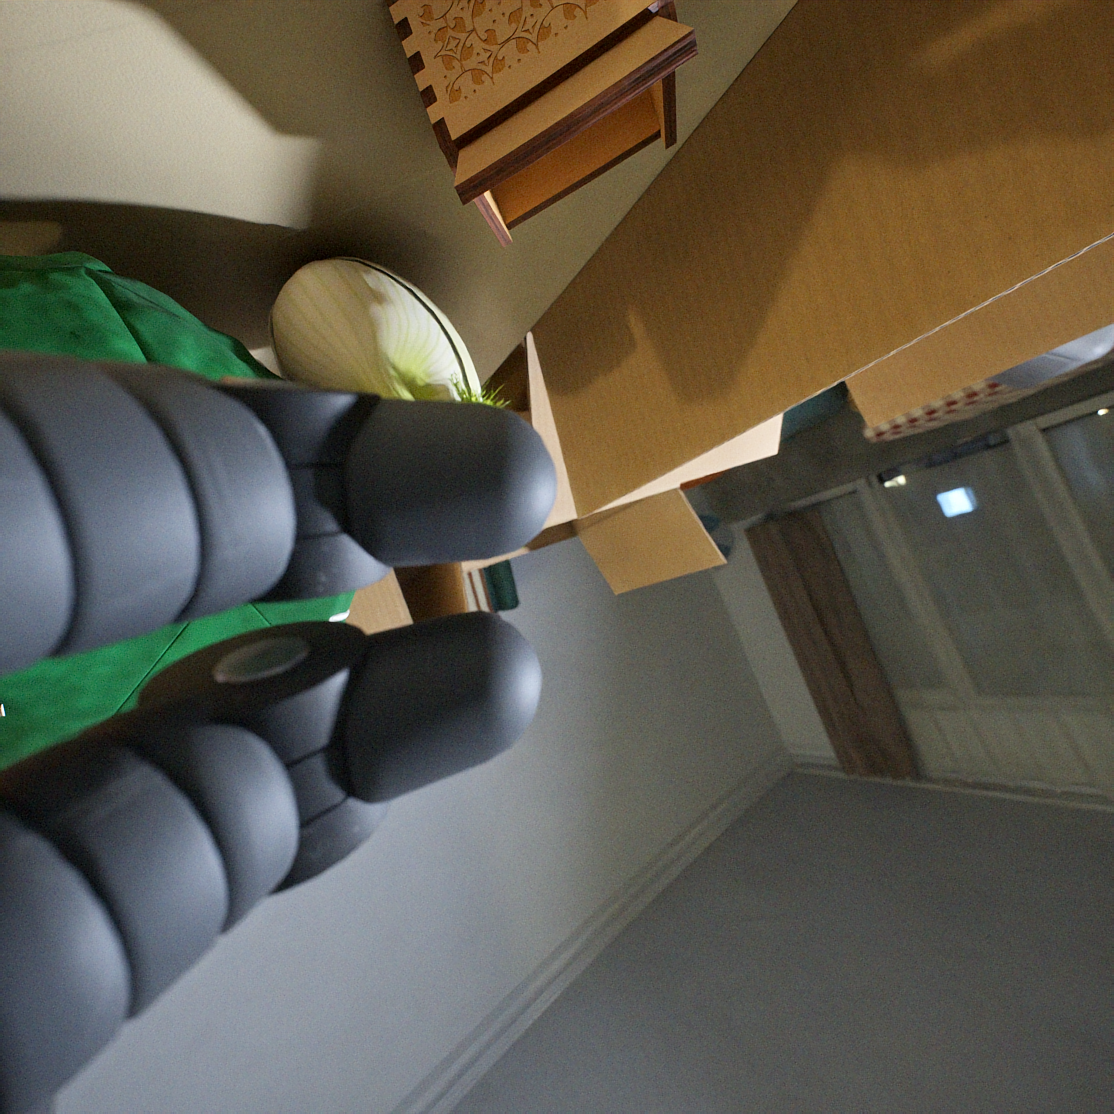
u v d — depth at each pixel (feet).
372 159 0.678
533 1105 7.222
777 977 7.584
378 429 0.187
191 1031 6.814
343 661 0.189
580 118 0.428
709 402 1.035
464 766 0.210
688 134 0.840
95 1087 6.394
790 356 0.903
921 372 2.059
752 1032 7.015
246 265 0.767
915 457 8.080
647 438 1.172
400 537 0.193
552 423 1.646
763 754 12.679
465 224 0.829
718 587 13.280
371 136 0.652
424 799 8.559
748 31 0.723
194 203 0.661
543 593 10.564
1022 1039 6.105
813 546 10.450
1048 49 0.658
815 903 8.545
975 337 1.930
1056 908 7.375
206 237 0.707
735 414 0.993
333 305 0.688
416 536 0.195
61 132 0.558
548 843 9.458
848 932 7.888
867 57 0.788
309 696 0.175
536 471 0.207
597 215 0.925
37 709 0.475
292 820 0.171
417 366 0.727
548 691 10.117
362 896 7.889
